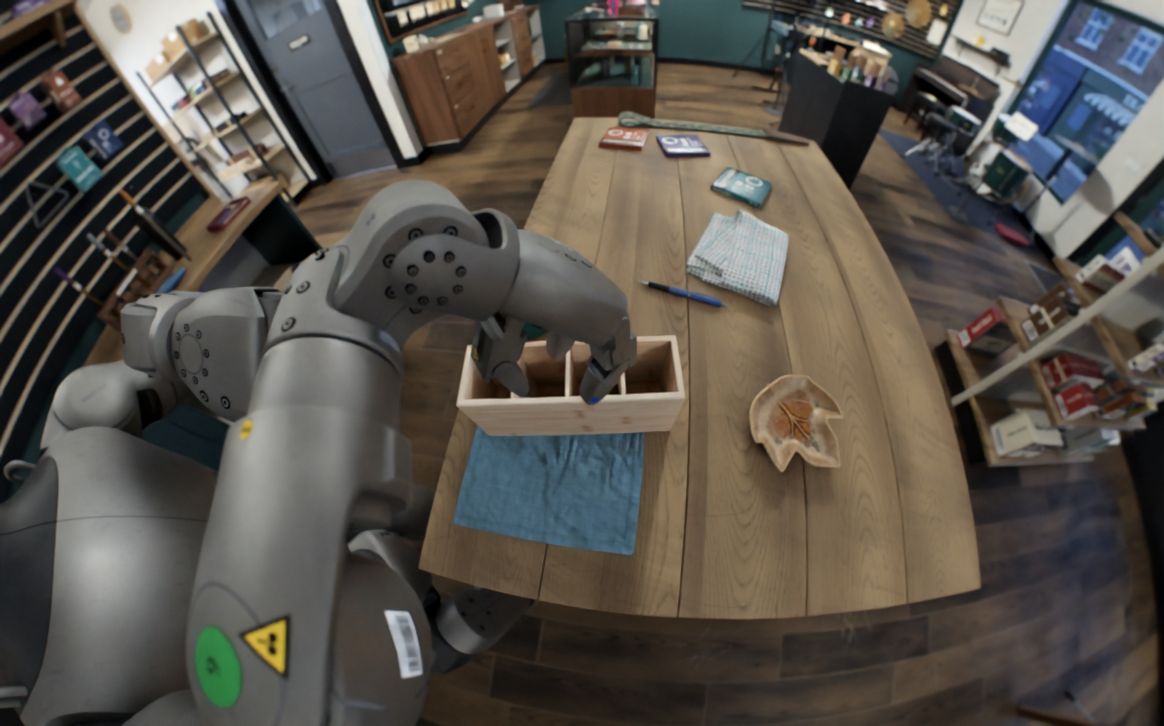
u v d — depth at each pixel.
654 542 0.334
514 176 2.152
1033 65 1.224
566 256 0.189
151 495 0.110
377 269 0.112
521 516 0.354
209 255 0.648
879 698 0.645
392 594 0.088
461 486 0.373
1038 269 1.580
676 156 0.710
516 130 2.602
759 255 0.501
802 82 1.761
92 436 0.092
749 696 0.738
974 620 0.685
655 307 0.486
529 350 0.350
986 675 0.557
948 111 1.902
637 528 0.342
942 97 2.585
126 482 0.098
